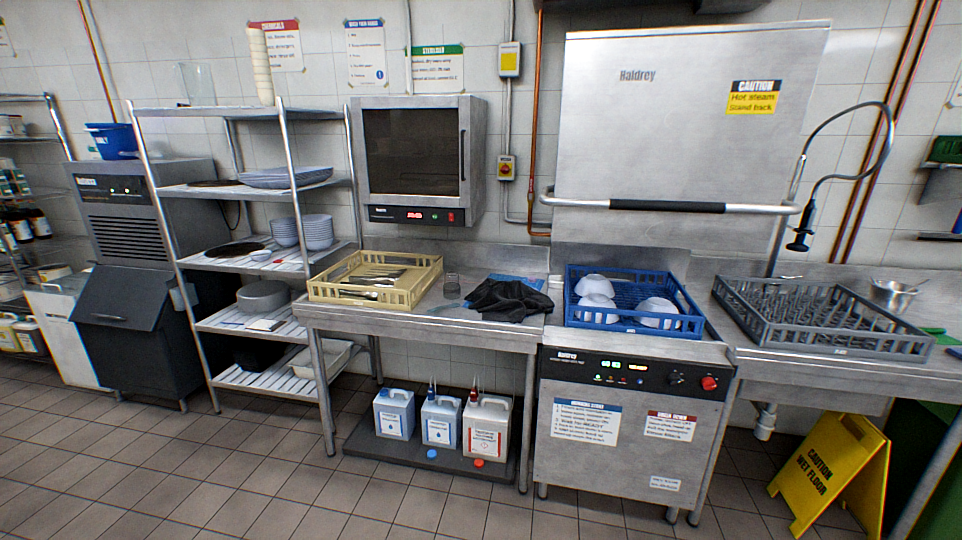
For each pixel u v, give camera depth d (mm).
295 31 2004
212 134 2321
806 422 2133
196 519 1708
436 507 1760
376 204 1828
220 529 1665
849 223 1763
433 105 1614
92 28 2252
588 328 1519
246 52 2102
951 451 1325
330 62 2022
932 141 1599
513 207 2076
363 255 2190
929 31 1474
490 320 1590
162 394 2269
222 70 2167
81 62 2346
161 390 2259
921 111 1574
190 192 1817
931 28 1471
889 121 1207
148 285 2177
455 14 1819
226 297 2531
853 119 1630
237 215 2484
